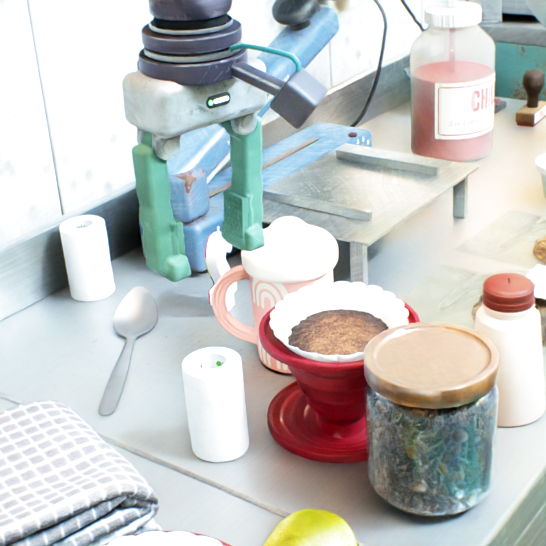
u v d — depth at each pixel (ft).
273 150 4.061
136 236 3.773
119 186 3.719
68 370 3.042
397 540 2.287
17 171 3.330
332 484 2.479
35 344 3.196
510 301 2.522
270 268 2.769
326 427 2.646
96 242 3.353
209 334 3.176
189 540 1.894
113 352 3.118
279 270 2.762
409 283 3.387
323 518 2.007
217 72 2.113
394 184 3.635
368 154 3.830
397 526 2.328
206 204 3.492
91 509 2.118
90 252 3.353
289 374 2.936
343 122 4.729
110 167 3.663
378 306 2.711
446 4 4.261
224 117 2.210
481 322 2.583
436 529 2.310
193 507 2.438
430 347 2.332
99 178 3.631
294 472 2.531
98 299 3.429
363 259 3.277
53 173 3.455
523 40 5.120
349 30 4.702
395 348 2.339
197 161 3.469
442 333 2.384
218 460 2.582
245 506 2.428
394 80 5.016
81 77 3.465
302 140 4.144
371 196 3.551
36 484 2.195
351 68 4.781
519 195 3.980
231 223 2.438
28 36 3.252
